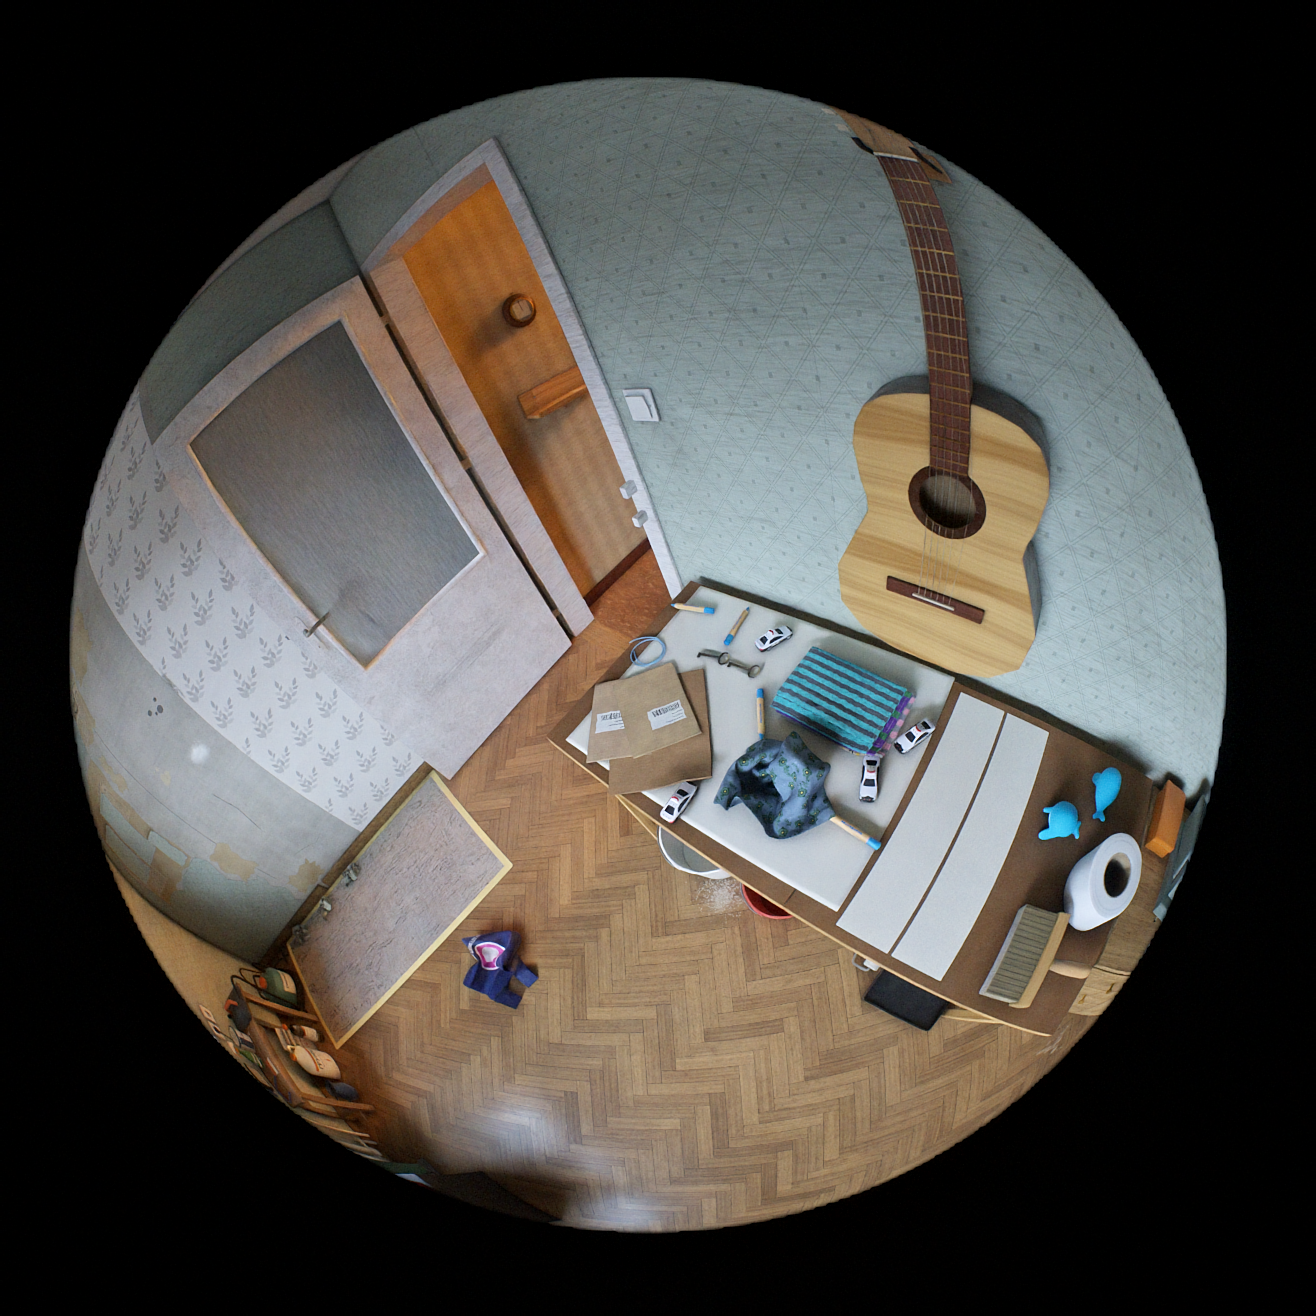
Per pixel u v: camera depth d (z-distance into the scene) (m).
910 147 0.137
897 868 0.676
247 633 1.353
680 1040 1.168
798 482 0.838
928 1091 0.748
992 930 0.536
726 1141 0.857
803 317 0.564
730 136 0.328
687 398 0.852
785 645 1.052
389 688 1.761
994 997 0.442
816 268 0.479
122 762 0.897
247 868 1.515
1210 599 0.249
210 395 0.814
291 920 1.740
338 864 1.923
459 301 1.451
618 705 1.073
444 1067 1.208
